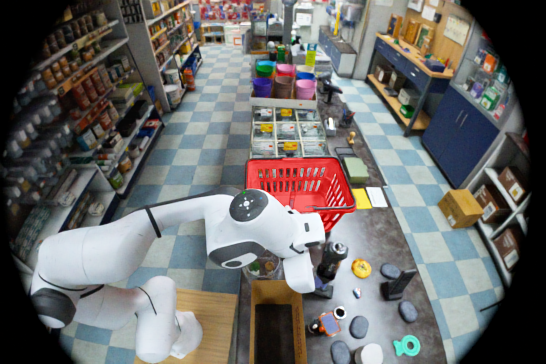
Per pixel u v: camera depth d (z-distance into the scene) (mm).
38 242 1382
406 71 2855
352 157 1368
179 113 3378
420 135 3039
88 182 1785
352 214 1100
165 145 2847
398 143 2900
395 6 3325
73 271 352
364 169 1232
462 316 1471
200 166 2582
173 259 1825
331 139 1513
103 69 1971
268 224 388
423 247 1889
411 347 705
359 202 1148
